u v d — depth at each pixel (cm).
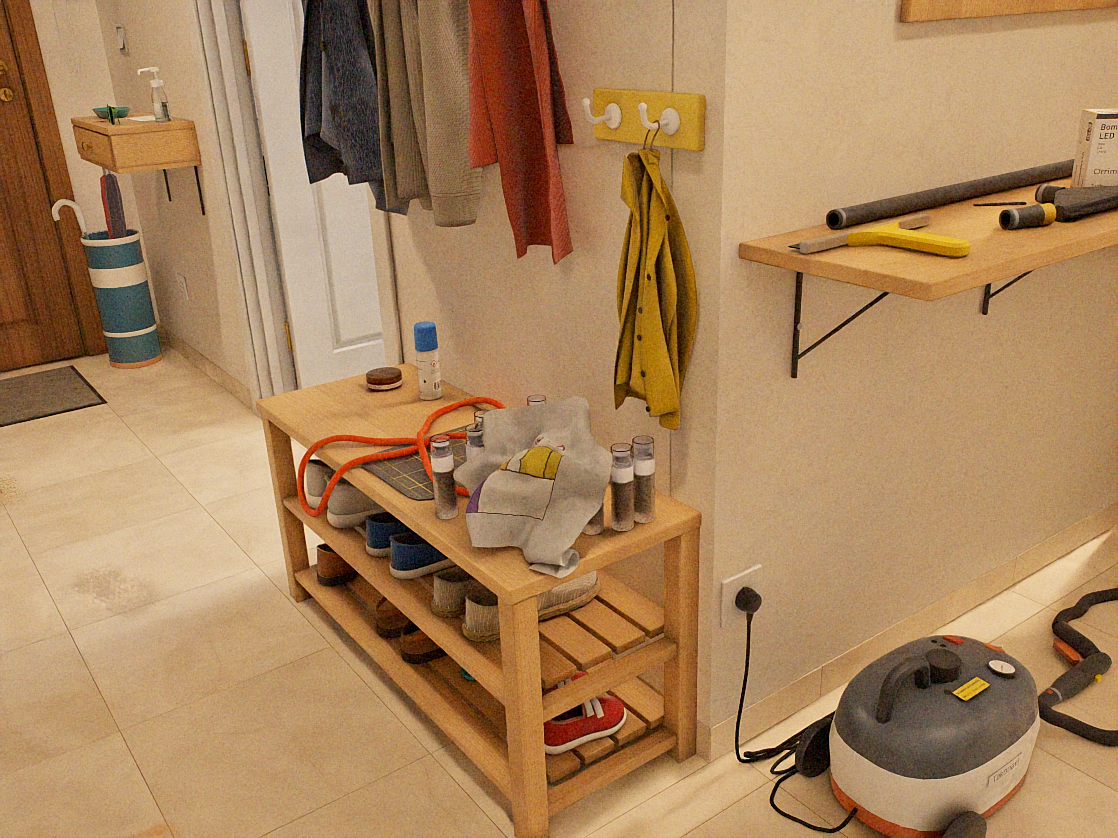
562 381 174.1
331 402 199.7
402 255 211.2
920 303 165.4
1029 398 195.8
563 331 170.0
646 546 146.6
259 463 285.5
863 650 186.1
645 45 136.7
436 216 167.5
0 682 195.1
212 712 184.2
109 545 244.0
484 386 197.0
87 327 377.4
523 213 160.6
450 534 148.0
